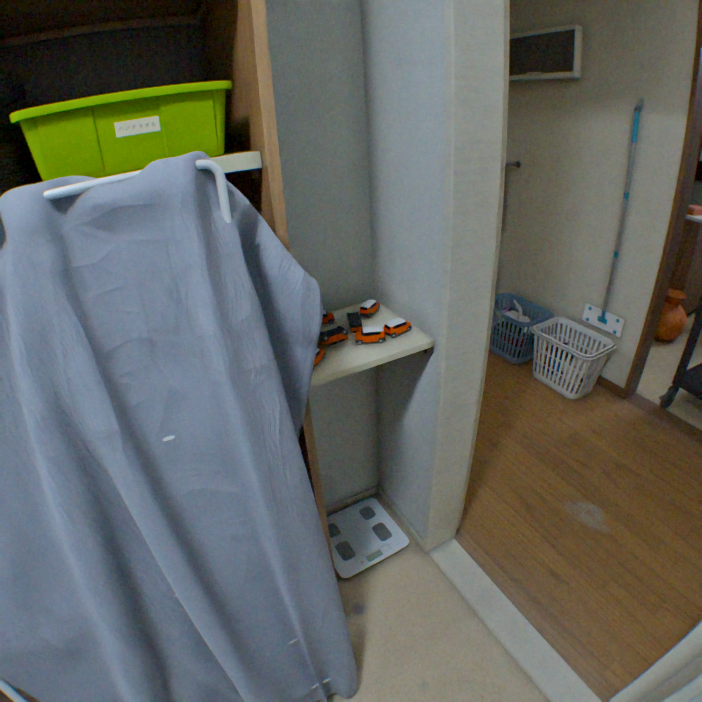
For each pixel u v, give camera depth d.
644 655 0.940
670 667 0.662
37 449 0.436
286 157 0.932
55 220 0.400
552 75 1.781
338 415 1.362
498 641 1.068
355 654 1.075
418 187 0.879
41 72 0.608
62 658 0.558
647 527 1.337
